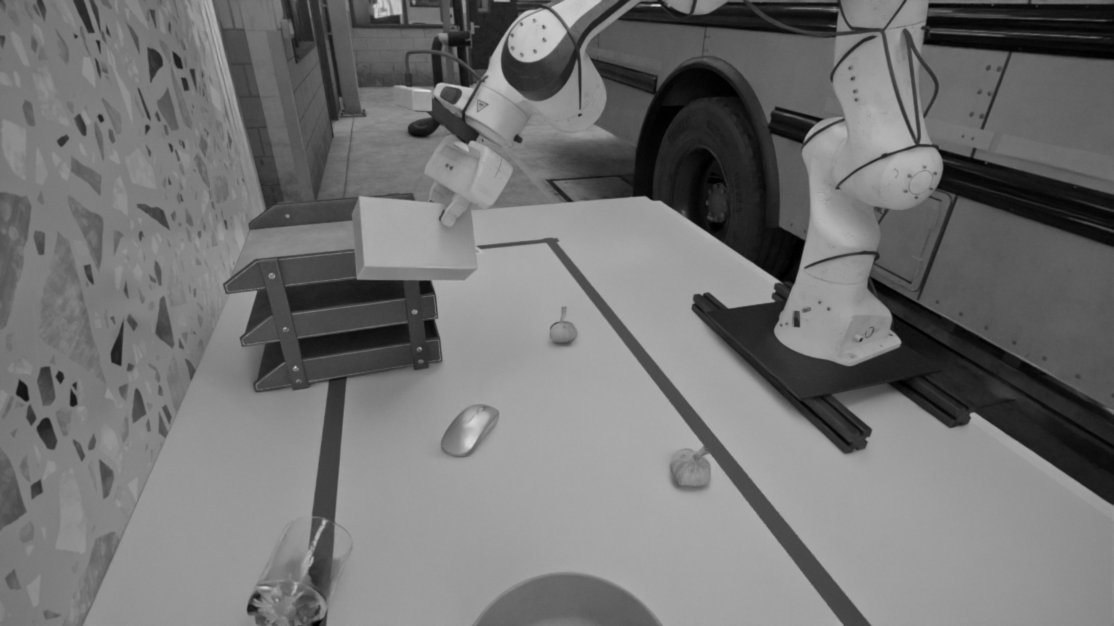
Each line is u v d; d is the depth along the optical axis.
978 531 0.717
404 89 0.724
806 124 1.961
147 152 0.916
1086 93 1.191
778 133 2.131
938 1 1.473
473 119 0.777
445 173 0.813
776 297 1.261
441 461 0.810
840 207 0.919
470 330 1.134
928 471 0.809
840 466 0.815
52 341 0.605
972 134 1.429
